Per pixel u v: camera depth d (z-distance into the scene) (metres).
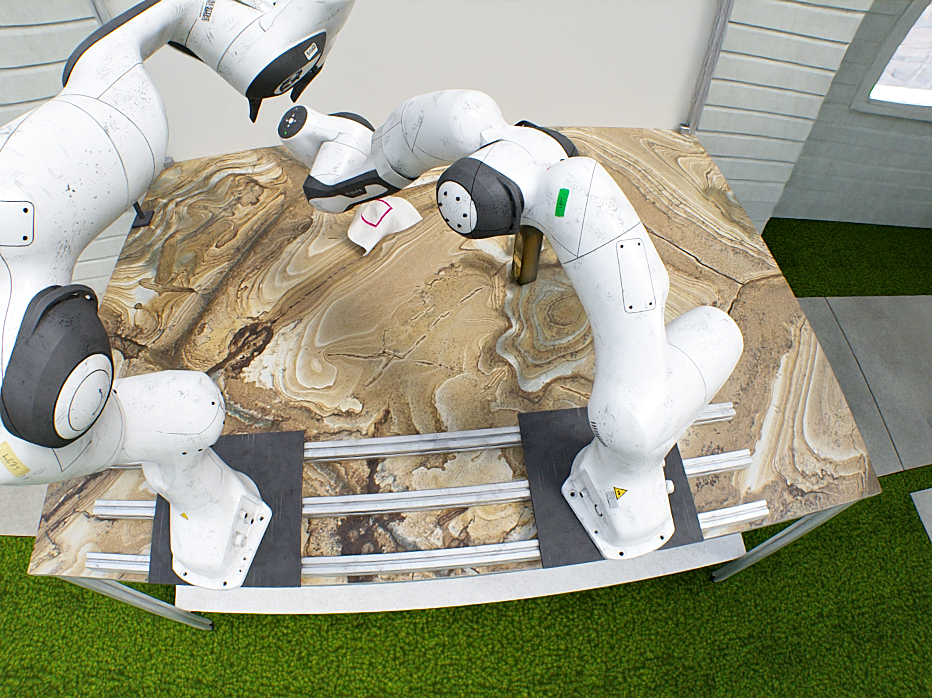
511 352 1.135
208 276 1.256
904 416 2.031
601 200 0.582
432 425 1.035
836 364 2.199
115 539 0.869
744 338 1.166
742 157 1.940
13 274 0.276
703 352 0.625
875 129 2.242
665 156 1.571
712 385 0.629
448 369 1.109
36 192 0.266
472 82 1.488
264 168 1.510
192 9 0.432
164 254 1.305
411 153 0.731
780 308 1.223
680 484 0.928
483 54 1.413
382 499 0.918
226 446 0.958
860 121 2.208
